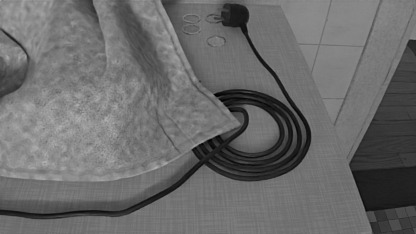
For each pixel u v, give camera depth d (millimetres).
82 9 376
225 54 480
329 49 688
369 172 1374
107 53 330
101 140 310
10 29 403
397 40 668
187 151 347
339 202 313
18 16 395
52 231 279
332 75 738
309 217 301
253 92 416
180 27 528
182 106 389
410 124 1593
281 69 460
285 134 375
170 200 310
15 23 400
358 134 901
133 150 331
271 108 404
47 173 314
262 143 364
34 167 313
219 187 322
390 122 1598
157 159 338
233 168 335
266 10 583
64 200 303
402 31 652
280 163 339
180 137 357
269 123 386
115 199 307
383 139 1514
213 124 368
